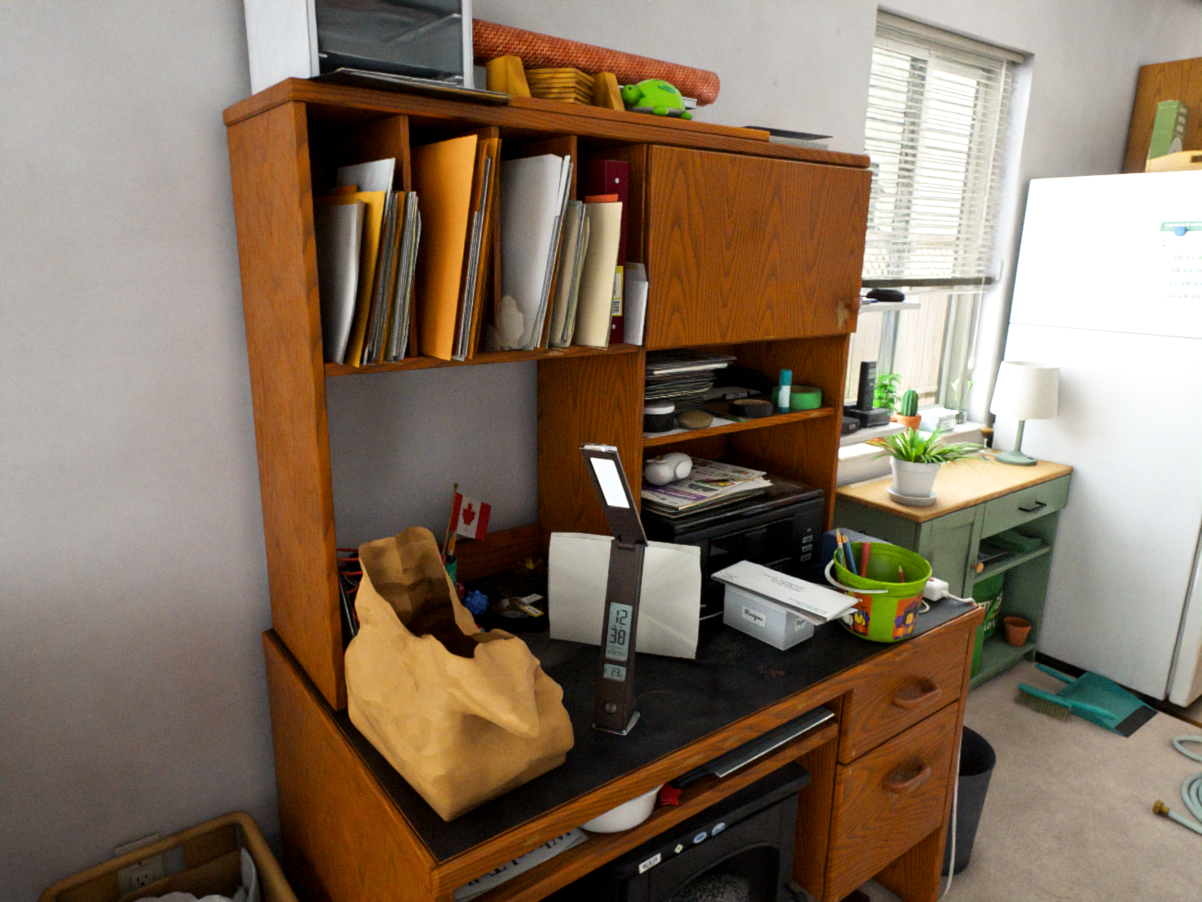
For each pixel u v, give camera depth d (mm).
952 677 1598
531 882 1034
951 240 2647
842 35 2059
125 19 1159
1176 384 2456
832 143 2123
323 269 1172
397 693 1015
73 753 1321
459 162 1107
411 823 975
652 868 1211
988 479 2542
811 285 1624
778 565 1679
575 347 1327
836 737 1421
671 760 1107
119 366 1244
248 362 1356
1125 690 2675
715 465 1775
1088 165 2998
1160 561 2556
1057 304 2696
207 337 1310
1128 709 2610
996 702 2641
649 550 1341
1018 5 2504
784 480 1781
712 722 1194
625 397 1456
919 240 2518
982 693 2693
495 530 1732
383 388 1510
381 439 1530
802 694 1274
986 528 2427
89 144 1164
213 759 1464
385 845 1031
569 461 1632
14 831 1294
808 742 1346
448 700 952
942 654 1552
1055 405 2646
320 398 1086
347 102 1022
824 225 1609
